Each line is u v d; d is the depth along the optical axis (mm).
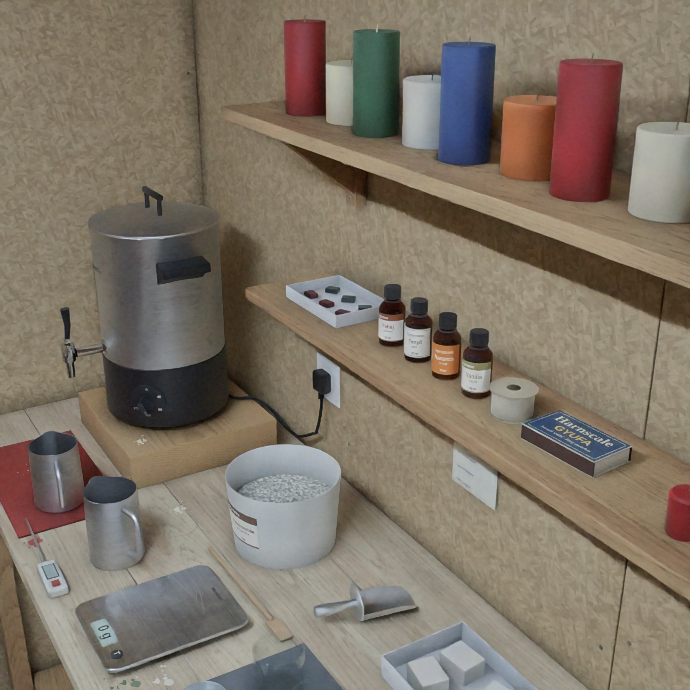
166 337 1763
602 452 1055
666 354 1072
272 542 1536
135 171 2045
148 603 1450
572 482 1036
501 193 975
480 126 1079
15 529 1656
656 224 871
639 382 1116
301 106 1389
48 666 2350
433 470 1545
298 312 1506
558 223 886
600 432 1097
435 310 1448
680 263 772
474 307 1363
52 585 1492
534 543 1352
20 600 2248
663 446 1103
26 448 1919
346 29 1503
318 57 1369
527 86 1177
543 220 902
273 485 1656
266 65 1760
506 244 1274
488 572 1467
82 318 2095
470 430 1146
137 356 1777
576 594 1294
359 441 1743
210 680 1319
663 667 1175
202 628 1398
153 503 1741
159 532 1656
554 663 1354
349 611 1461
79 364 2127
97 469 1844
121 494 1597
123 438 1820
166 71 2007
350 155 1178
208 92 2009
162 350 1771
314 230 1728
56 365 2100
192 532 1656
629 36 1025
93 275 2075
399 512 1668
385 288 1354
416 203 1435
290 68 1375
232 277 2096
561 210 915
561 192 950
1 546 2102
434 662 1311
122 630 1393
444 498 1533
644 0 998
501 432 1141
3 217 1935
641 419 1125
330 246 1689
